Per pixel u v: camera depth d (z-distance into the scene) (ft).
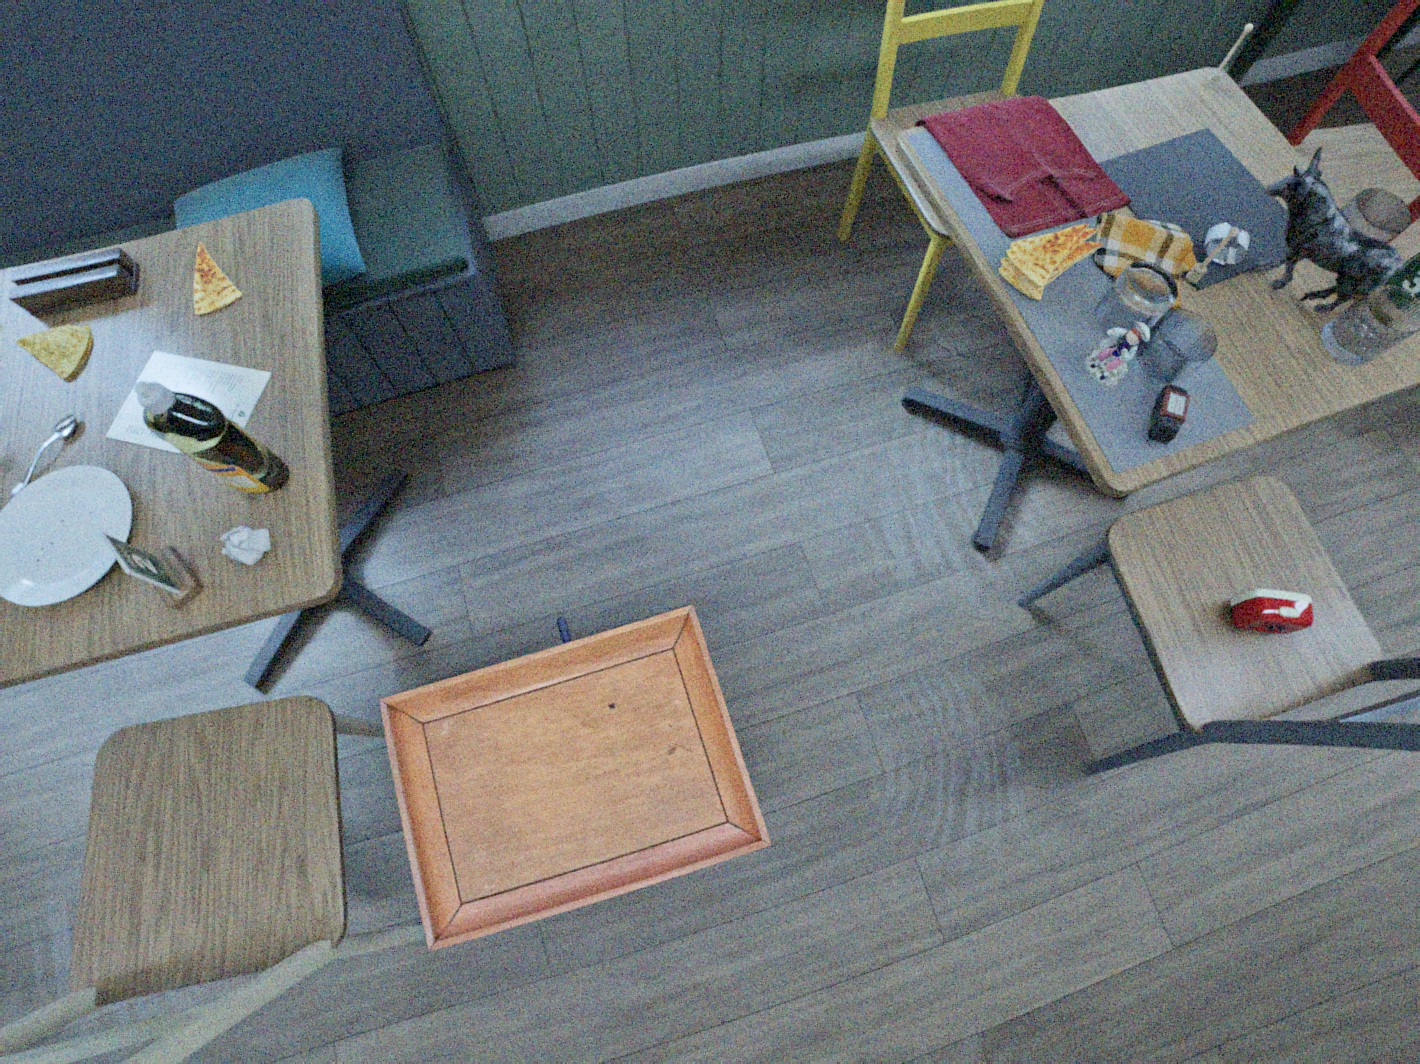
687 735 3.515
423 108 4.953
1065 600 5.417
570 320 6.308
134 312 3.411
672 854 3.295
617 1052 4.334
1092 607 5.396
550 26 4.926
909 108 5.253
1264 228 3.616
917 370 6.137
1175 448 3.135
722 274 6.489
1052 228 3.589
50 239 4.846
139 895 3.314
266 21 4.154
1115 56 6.683
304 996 4.420
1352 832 4.787
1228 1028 4.362
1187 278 3.470
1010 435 5.583
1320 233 3.091
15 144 4.304
